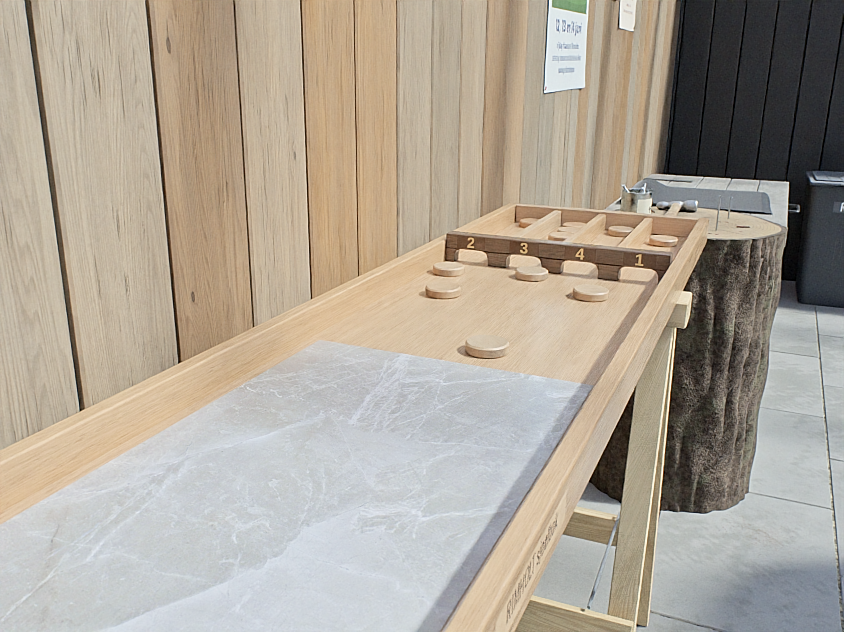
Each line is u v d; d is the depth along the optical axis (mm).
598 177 2717
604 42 2527
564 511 584
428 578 521
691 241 1346
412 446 700
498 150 1720
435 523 583
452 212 1523
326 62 1042
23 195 649
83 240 711
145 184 772
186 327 855
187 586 511
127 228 758
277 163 971
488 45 1580
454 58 1433
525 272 1240
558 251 1270
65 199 687
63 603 495
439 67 1377
